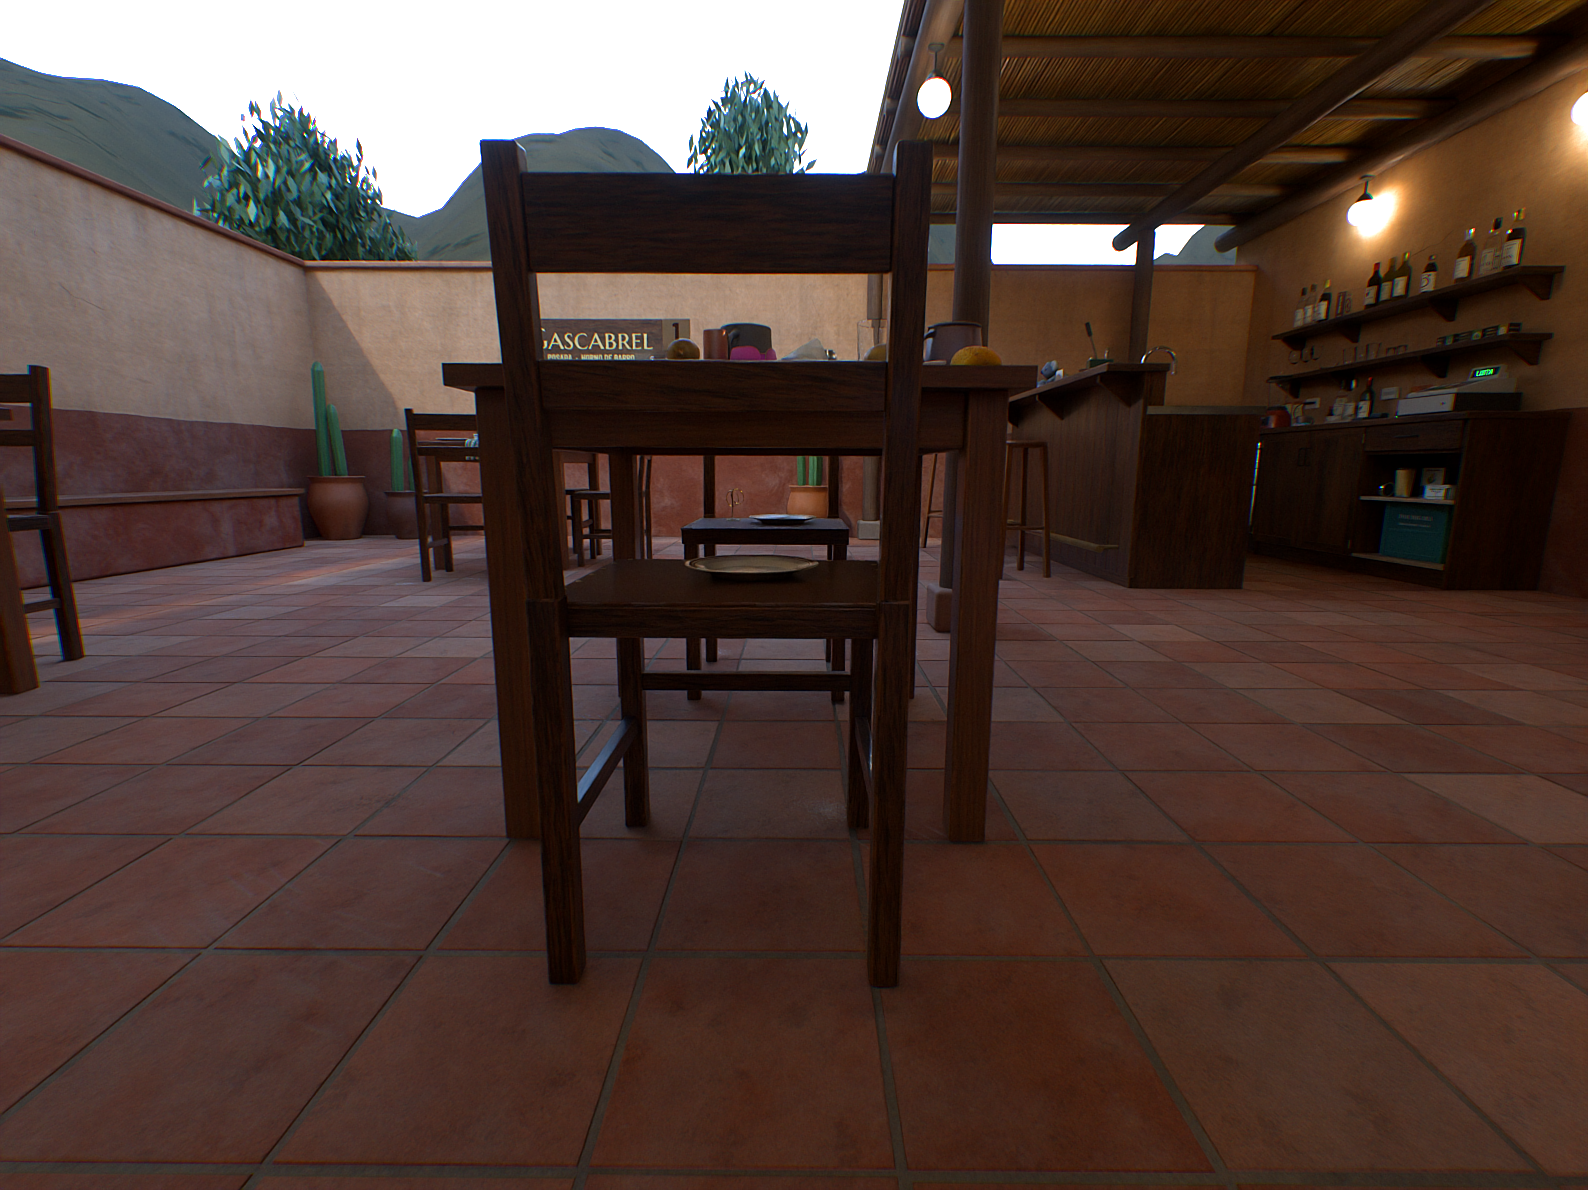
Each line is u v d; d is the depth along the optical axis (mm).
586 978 848
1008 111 4140
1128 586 3662
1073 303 5980
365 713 1755
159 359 4618
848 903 997
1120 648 2431
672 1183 605
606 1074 716
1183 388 6095
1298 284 5417
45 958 877
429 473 4127
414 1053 738
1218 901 1005
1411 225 4417
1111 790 1353
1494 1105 683
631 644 1149
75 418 4084
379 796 1315
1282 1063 731
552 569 750
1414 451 3836
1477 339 3752
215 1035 761
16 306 3774
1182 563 3640
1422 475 4081
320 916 962
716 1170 619
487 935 926
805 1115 669
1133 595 3464
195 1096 687
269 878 1050
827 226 664
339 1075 711
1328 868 1090
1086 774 1423
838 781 1386
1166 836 1184
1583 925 956
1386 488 4119
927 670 2155
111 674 2074
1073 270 5915
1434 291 4008
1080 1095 692
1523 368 3728
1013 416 5492
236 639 2500
